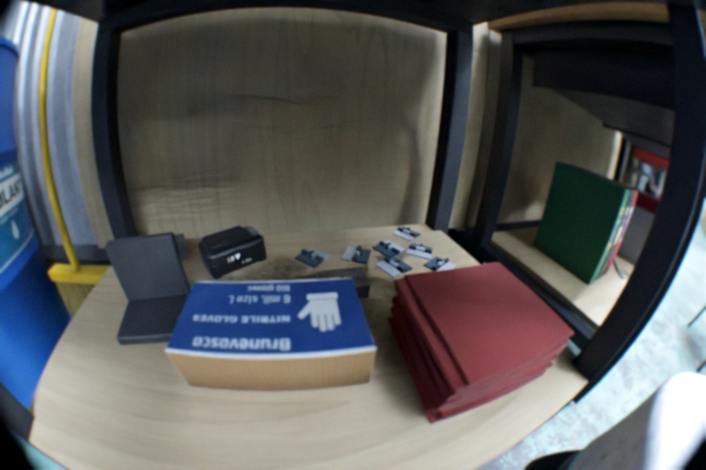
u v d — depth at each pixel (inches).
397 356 11.23
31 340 6.93
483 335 8.45
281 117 21.34
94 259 20.41
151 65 15.17
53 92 13.39
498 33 21.47
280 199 24.52
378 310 14.34
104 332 8.61
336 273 15.89
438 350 8.19
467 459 5.93
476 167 29.37
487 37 22.45
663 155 22.75
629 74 9.61
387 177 26.70
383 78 22.20
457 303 10.31
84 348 6.96
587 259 20.08
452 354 7.77
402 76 22.54
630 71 9.40
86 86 12.74
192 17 14.56
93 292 10.93
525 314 9.35
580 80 14.76
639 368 13.59
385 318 13.74
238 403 7.89
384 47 20.84
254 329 8.88
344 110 22.63
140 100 16.17
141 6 9.28
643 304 5.79
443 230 25.22
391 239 22.73
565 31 13.04
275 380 8.41
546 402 7.55
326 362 8.39
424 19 16.11
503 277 12.18
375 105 23.18
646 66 7.67
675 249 4.42
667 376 9.68
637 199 39.58
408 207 28.95
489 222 28.20
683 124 3.39
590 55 12.71
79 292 14.34
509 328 8.67
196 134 19.54
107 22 8.46
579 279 21.02
